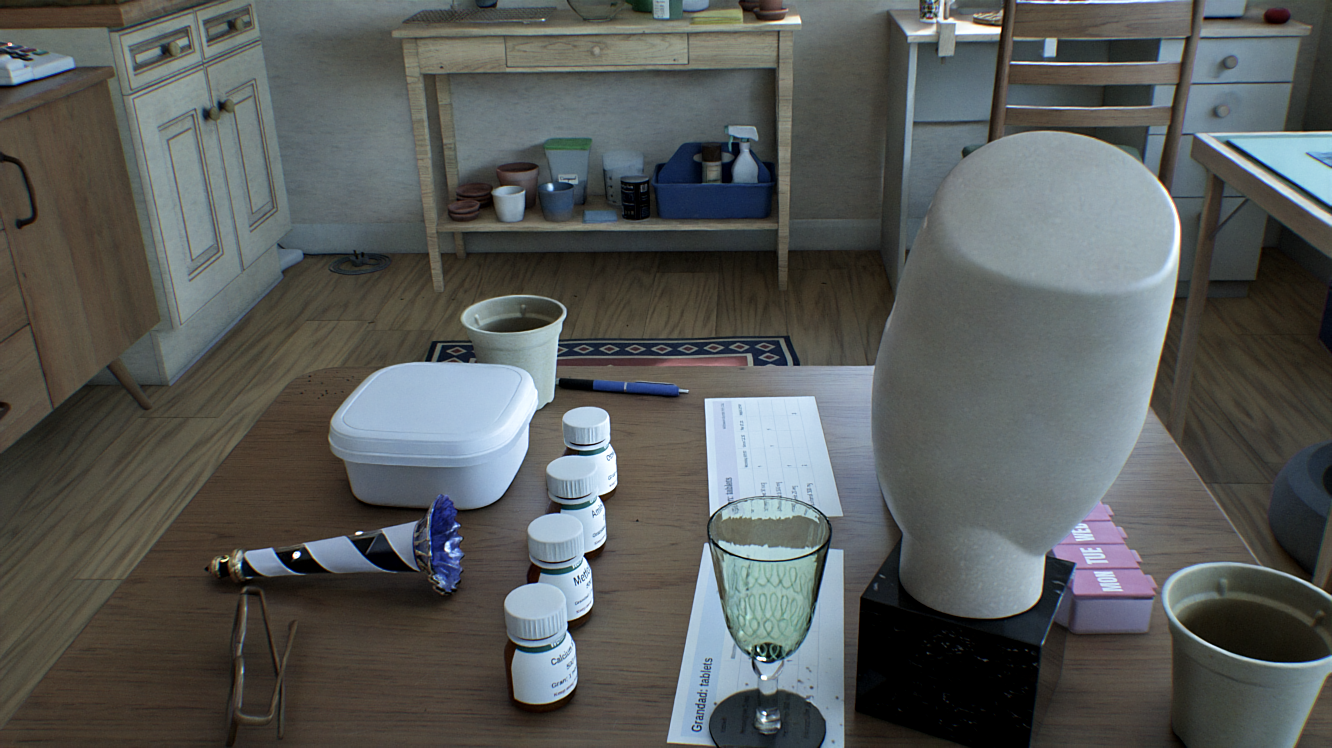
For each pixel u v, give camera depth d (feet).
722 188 11.190
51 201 7.748
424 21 10.592
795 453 3.243
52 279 7.759
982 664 2.106
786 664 2.423
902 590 2.194
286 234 11.765
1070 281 1.667
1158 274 1.680
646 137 12.123
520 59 10.648
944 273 1.740
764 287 11.509
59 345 7.838
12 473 8.468
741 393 3.601
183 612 2.646
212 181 10.123
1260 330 10.212
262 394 9.575
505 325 3.630
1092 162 1.734
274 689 2.261
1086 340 1.734
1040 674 2.085
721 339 10.271
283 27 11.879
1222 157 6.813
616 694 2.354
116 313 8.546
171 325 9.541
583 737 2.244
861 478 3.110
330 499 3.086
